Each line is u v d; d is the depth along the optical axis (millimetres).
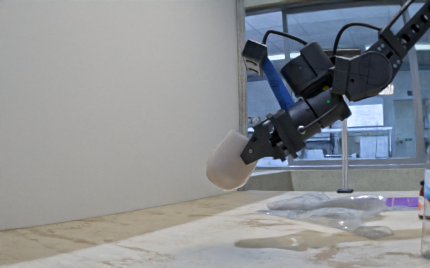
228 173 536
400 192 1239
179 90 1198
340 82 497
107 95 907
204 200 1231
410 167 2358
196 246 581
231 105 1538
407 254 447
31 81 702
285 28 2897
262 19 4410
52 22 745
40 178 719
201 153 1310
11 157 655
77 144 816
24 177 682
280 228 717
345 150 1354
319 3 2735
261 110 7625
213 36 1418
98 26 876
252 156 519
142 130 1027
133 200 982
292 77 542
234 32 1594
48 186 736
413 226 627
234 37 1592
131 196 976
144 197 1024
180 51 1208
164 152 1116
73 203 796
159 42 1106
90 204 843
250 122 7566
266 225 755
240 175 541
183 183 1202
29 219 685
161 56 1114
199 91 1310
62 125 778
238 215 899
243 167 540
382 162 2507
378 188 2418
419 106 2345
